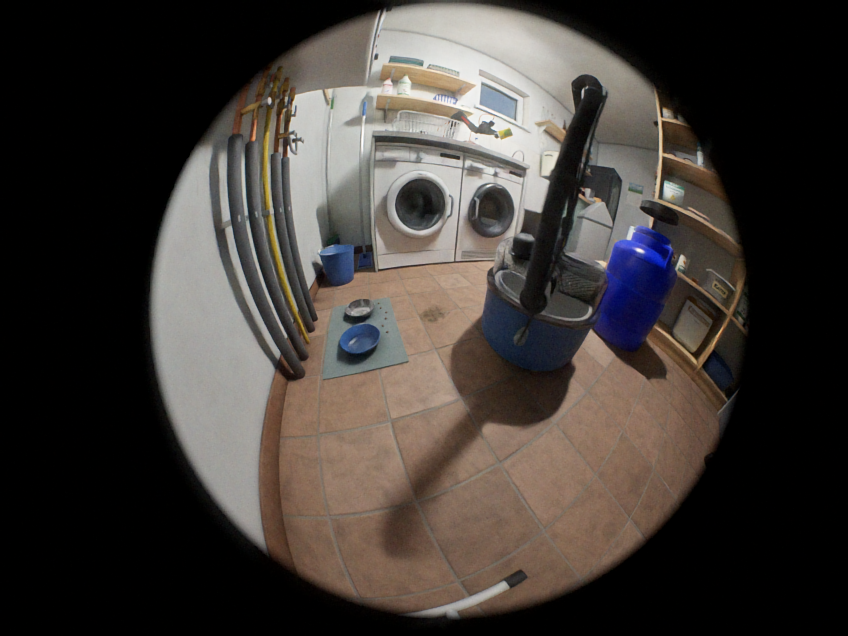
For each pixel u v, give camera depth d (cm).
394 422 38.6
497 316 47.4
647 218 156.3
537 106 120.6
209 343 12.8
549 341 39.1
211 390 10.6
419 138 76.1
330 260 84.4
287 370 41.6
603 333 70.4
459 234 128.4
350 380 46.8
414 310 81.1
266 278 31.3
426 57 60.1
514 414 42.4
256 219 23.4
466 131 125.2
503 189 116.1
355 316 66.8
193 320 9.1
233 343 20.2
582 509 17.4
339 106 69.8
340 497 20.2
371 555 11.0
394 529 17.3
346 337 56.9
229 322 19.8
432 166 93.0
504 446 34.9
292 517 11.4
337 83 22.5
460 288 103.2
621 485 18.2
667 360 54.5
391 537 15.6
